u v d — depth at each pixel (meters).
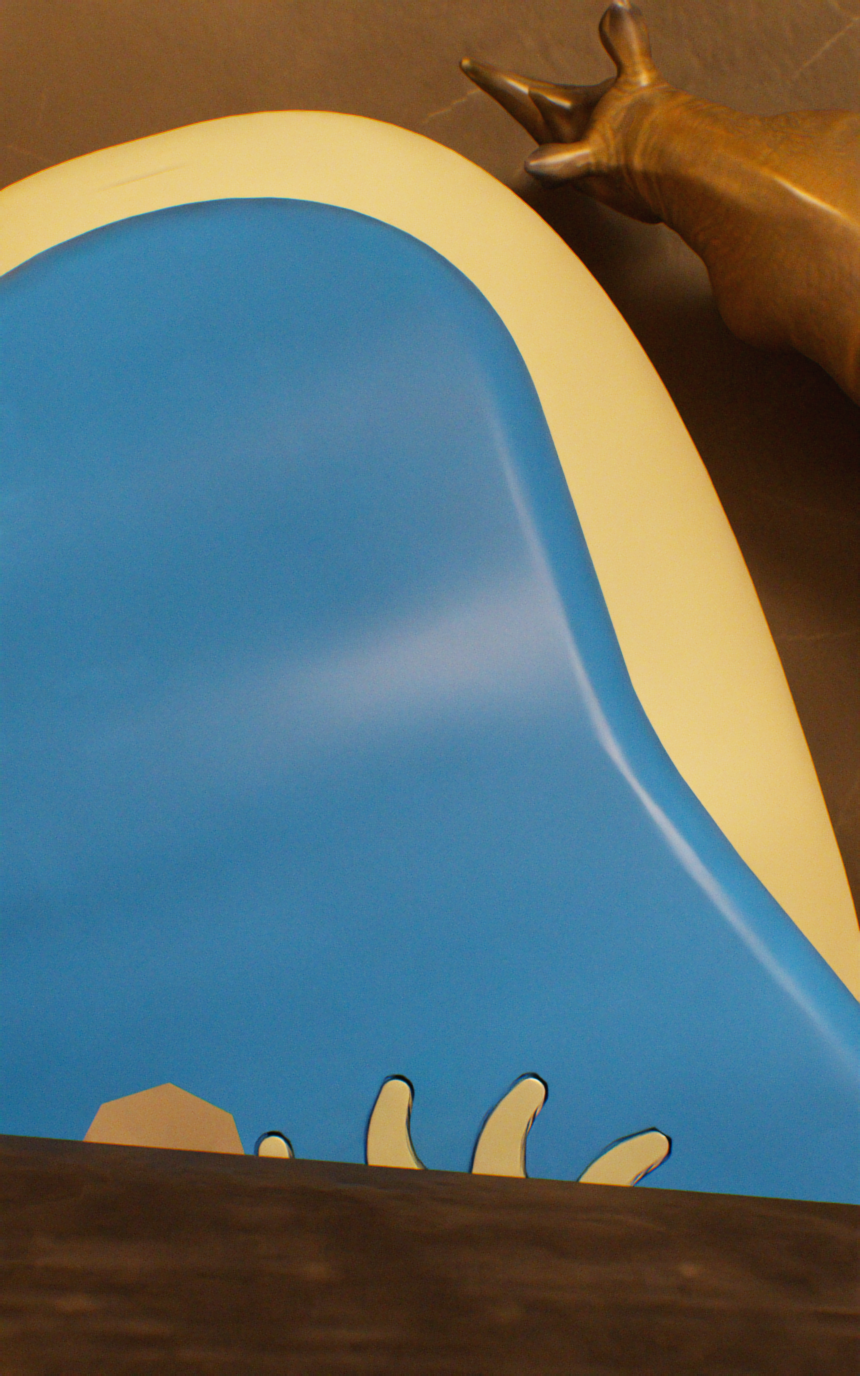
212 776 0.123
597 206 0.413
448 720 0.124
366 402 0.128
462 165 0.168
